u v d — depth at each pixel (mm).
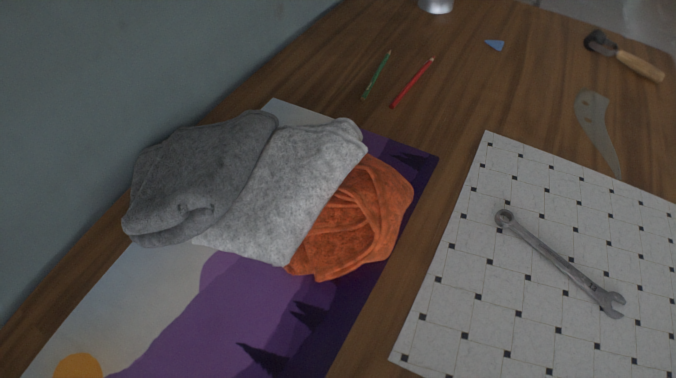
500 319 330
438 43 635
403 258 374
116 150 412
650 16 2759
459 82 561
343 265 333
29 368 288
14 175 302
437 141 479
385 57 591
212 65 509
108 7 330
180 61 452
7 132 282
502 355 309
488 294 345
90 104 357
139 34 379
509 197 419
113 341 313
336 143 372
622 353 302
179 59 449
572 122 509
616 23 2586
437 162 455
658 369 289
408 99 533
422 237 389
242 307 339
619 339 311
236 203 369
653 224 393
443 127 496
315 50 616
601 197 419
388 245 358
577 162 459
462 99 535
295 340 321
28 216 330
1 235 306
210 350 313
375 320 334
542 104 533
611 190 426
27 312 324
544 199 417
